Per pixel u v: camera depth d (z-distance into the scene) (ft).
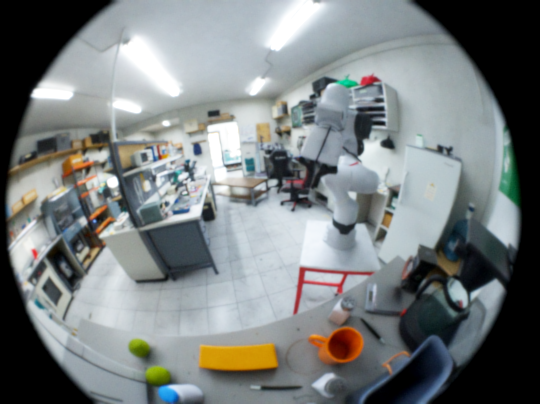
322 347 0.677
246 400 0.412
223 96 12.173
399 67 2.249
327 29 2.506
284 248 6.164
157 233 3.956
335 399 0.317
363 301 1.064
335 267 1.823
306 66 6.561
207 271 5.240
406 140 3.778
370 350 0.606
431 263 0.713
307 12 1.650
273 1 1.268
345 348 0.700
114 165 2.603
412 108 2.851
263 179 10.723
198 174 9.364
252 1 1.253
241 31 3.002
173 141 21.541
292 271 4.999
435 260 0.711
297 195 9.349
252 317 3.529
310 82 8.218
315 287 4.241
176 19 1.312
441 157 1.701
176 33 2.078
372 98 3.755
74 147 3.781
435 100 1.664
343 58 4.583
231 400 0.402
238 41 3.747
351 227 1.941
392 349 0.511
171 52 3.204
